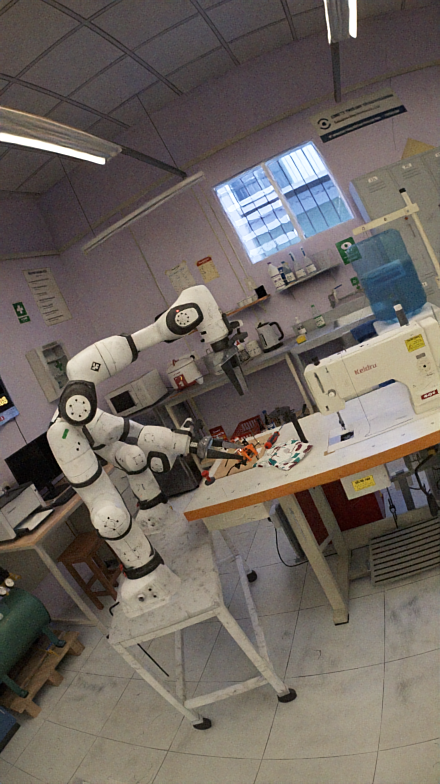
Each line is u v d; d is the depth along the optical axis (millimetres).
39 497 2218
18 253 3270
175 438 1378
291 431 1682
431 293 2684
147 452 1414
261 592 1901
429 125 2607
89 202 3622
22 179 3173
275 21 2233
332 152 2936
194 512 1394
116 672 1655
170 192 2893
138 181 3438
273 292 3457
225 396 3873
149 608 1132
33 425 2881
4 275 3074
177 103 3100
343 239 3157
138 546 1152
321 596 1673
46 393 3092
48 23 1398
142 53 2172
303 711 1083
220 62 2702
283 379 3672
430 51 2304
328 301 3354
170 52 2295
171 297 3712
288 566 2004
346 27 1436
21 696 1433
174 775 928
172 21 1894
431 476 1769
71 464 1088
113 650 1849
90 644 1964
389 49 2424
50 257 3733
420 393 1186
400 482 1708
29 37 1439
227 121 3061
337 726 953
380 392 1594
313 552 1423
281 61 2738
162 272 3660
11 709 1356
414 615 1283
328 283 3307
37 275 3474
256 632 1375
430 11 2082
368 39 2437
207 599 1081
